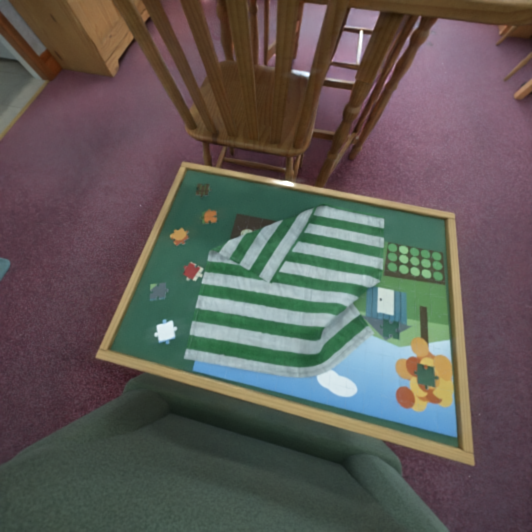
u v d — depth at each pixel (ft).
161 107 4.183
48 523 0.618
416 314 1.065
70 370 2.647
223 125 2.041
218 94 1.523
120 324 1.063
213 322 1.056
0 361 2.688
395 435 0.886
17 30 3.839
